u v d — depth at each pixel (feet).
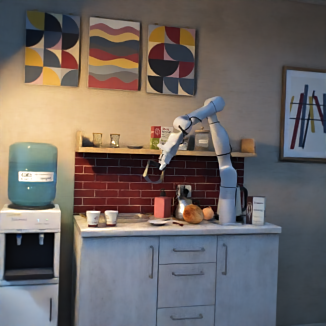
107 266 7.760
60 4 9.086
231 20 10.087
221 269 8.331
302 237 10.700
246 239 8.453
